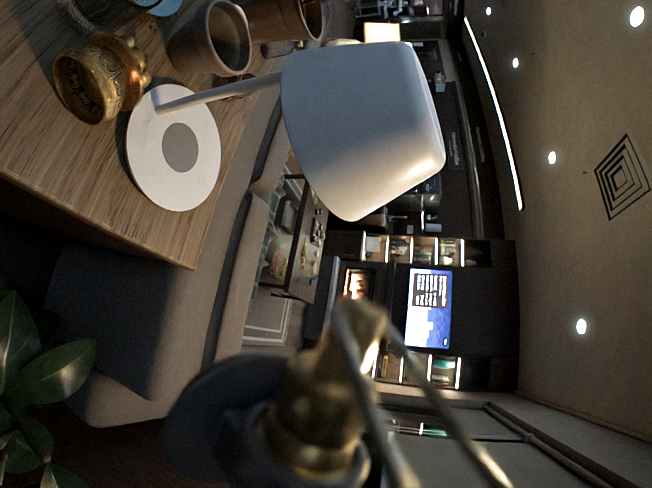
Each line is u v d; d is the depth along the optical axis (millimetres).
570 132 1782
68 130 210
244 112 532
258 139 722
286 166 2658
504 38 2953
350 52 204
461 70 4915
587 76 1423
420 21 5265
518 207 3056
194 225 420
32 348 255
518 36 2508
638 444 700
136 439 641
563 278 1910
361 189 233
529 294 2578
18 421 179
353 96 194
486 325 2847
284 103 206
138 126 284
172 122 337
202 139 401
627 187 1148
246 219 652
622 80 1073
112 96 193
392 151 207
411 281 3258
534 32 2104
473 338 2836
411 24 5447
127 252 477
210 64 307
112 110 205
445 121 4482
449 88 4783
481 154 4031
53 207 267
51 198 202
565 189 1930
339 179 223
